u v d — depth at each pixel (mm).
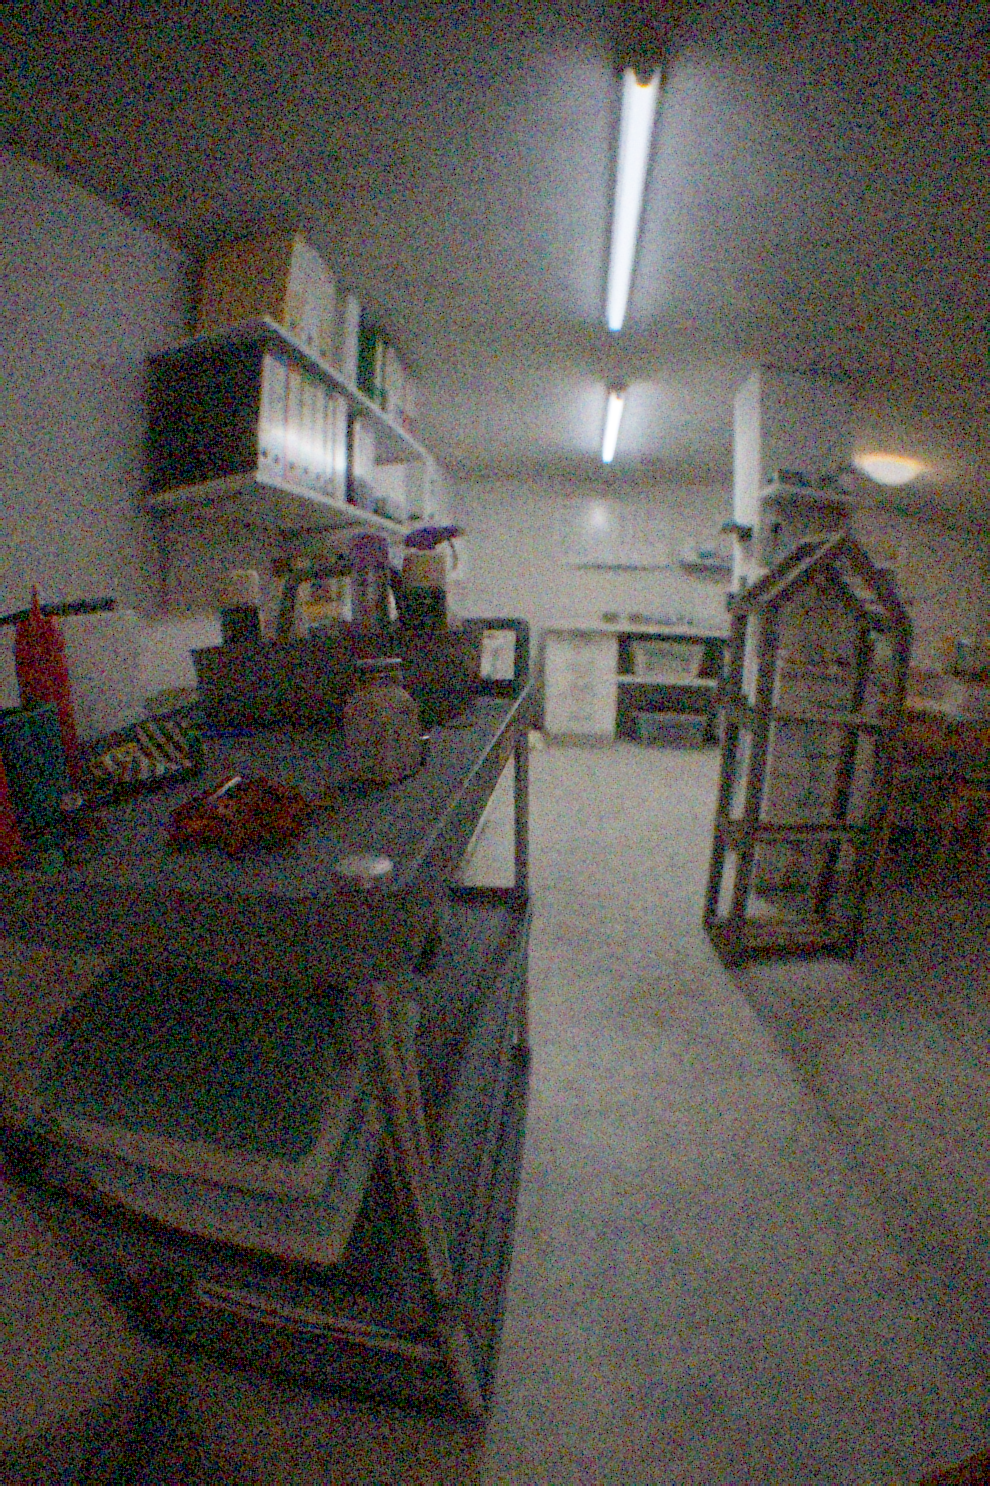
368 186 737
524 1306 822
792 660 1913
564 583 4465
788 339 1477
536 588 4494
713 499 4110
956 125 294
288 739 649
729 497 4091
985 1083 1210
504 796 3313
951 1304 710
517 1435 607
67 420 732
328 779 490
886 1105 1198
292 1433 568
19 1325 387
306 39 243
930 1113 1153
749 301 1265
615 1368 712
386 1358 610
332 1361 594
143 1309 593
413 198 809
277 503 1265
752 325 1424
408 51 326
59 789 395
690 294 1279
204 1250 422
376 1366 597
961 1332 653
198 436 975
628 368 1939
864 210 680
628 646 4625
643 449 3193
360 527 1823
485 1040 731
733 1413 618
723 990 1662
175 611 1247
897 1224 899
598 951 1865
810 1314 761
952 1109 1152
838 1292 791
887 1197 963
